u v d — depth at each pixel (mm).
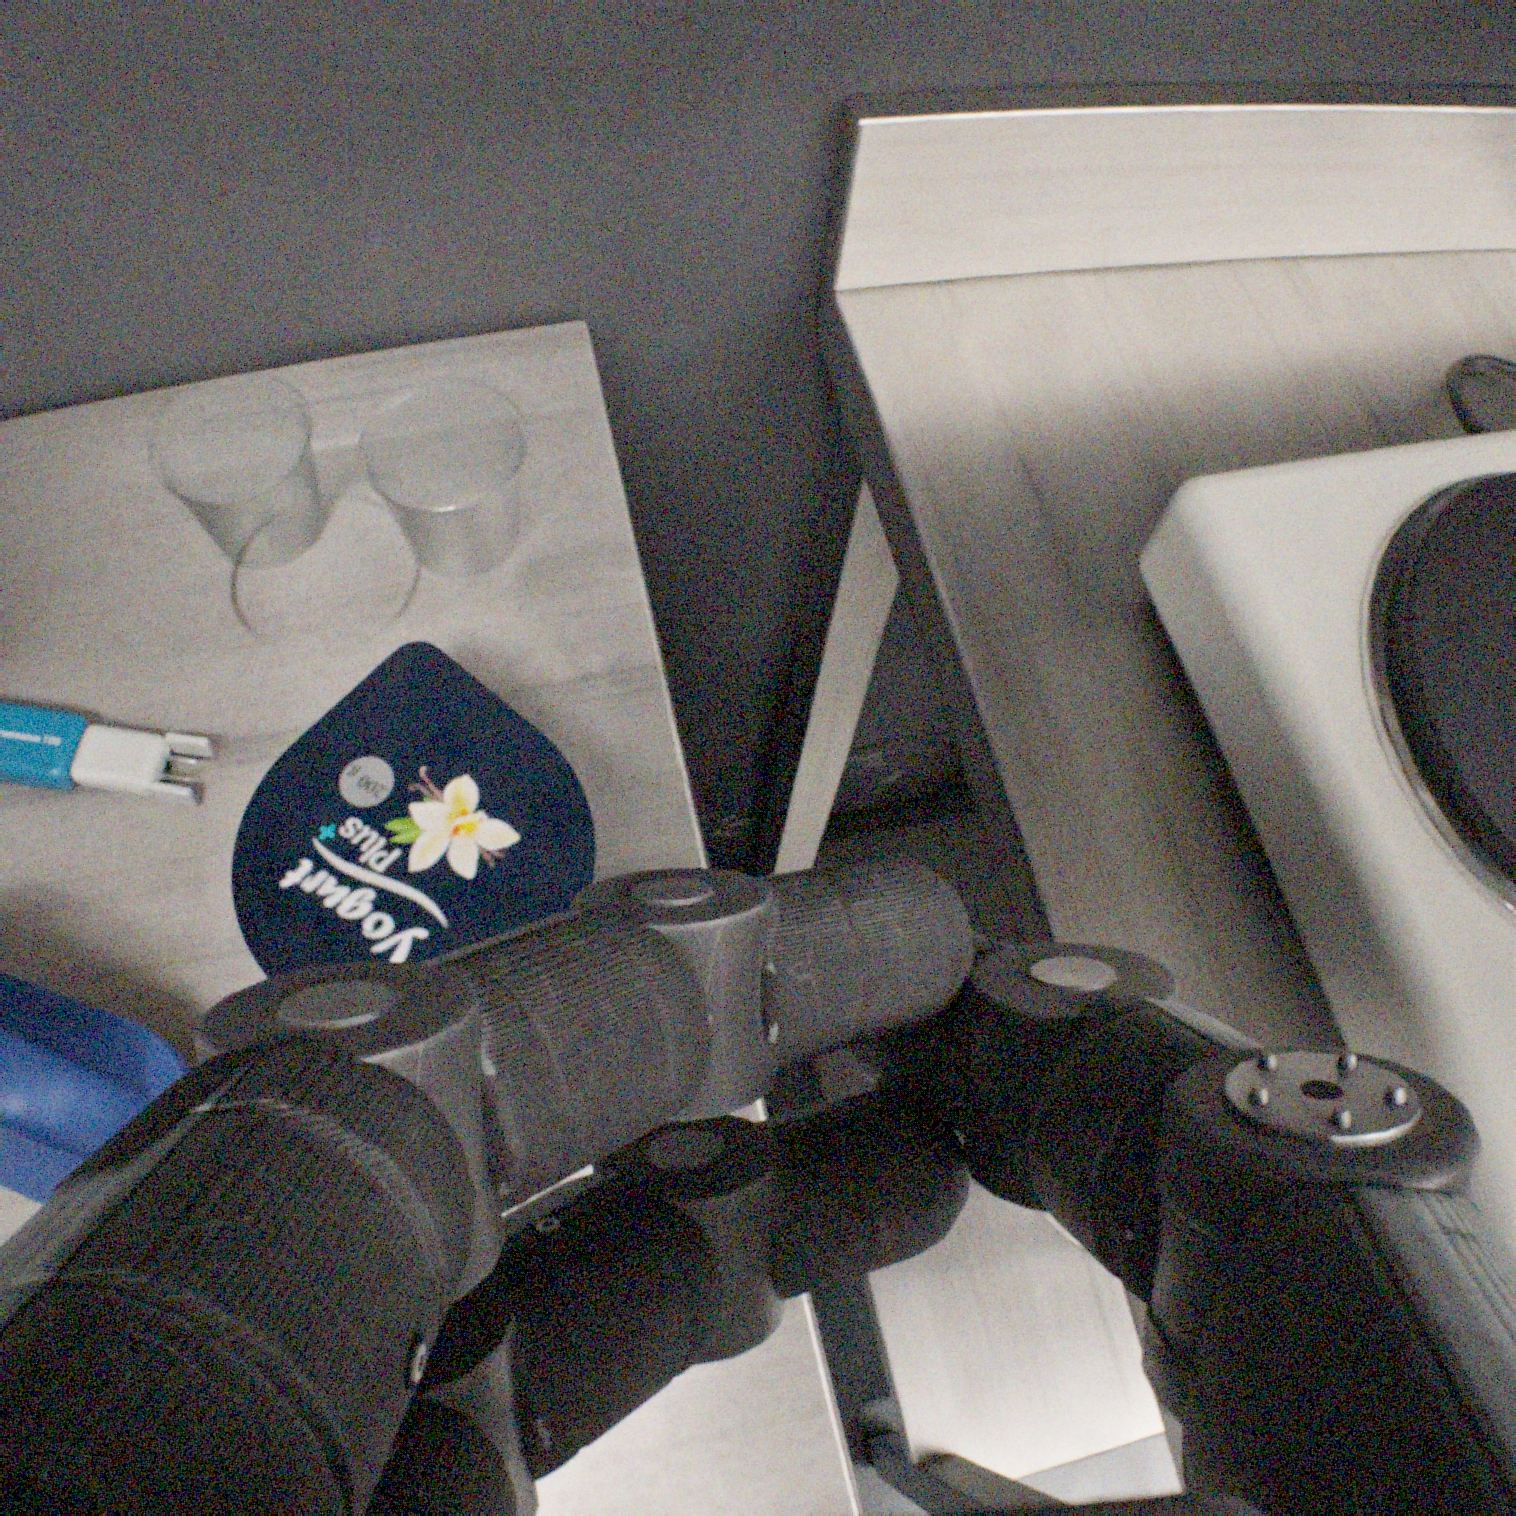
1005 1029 131
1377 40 461
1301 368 521
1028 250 518
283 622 444
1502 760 345
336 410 488
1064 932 400
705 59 418
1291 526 397
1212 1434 73
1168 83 467
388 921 336
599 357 547
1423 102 479
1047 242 516
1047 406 499
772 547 721
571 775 359
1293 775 373
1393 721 362
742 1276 128
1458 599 370
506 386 498
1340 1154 89
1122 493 482
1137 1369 928
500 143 431
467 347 506
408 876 342
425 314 499
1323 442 503
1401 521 398
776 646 830
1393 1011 343
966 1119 142
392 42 383
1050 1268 960
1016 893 430
